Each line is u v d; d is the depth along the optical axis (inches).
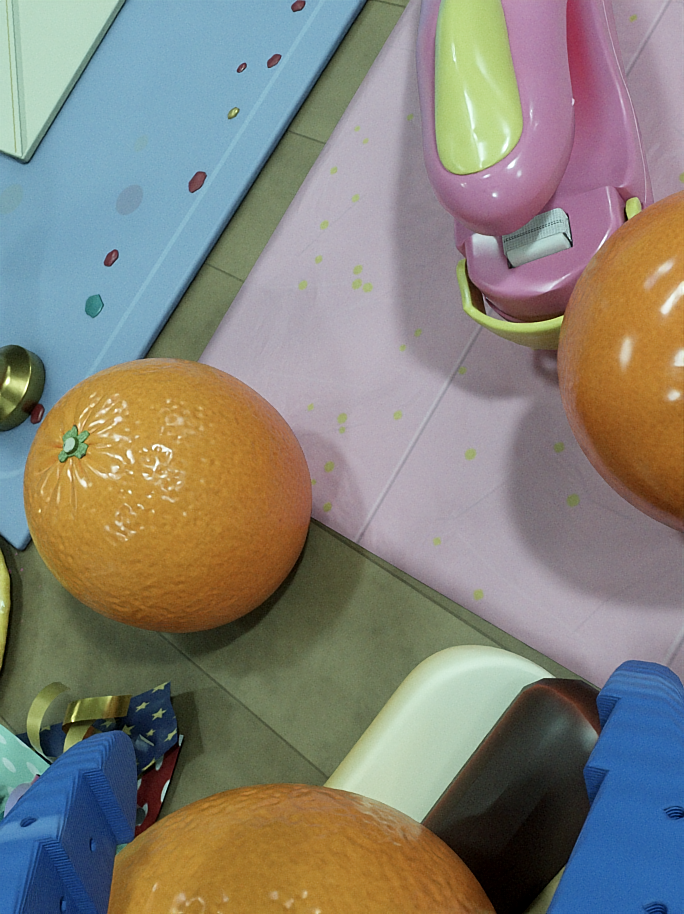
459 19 8.32
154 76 14.02
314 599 10.29
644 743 4.05
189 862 5.53
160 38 14.23
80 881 4.47
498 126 7.98
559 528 9.26
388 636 9.76
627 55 10.54
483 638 9.29
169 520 8.91
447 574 9.66
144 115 13.85
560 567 9.14
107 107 14.31
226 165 12.75
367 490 10.38
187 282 12.51
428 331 10.64
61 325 13.30
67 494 9.10
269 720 10.10
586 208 8.69
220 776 10.16
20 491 12.67
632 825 3.73
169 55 14.01
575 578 9.04
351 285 11.34
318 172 12.13
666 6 10.50
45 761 11.14
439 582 9.67
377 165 11.72
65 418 9.37
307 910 5.27
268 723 10.09
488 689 7.41
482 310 9.34
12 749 11.23
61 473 9.14
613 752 4.04
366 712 9.62
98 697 10.20
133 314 12.70
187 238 12.67
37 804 4.55
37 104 14.93
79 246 13.63
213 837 5.64
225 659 10.58
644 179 9.05
